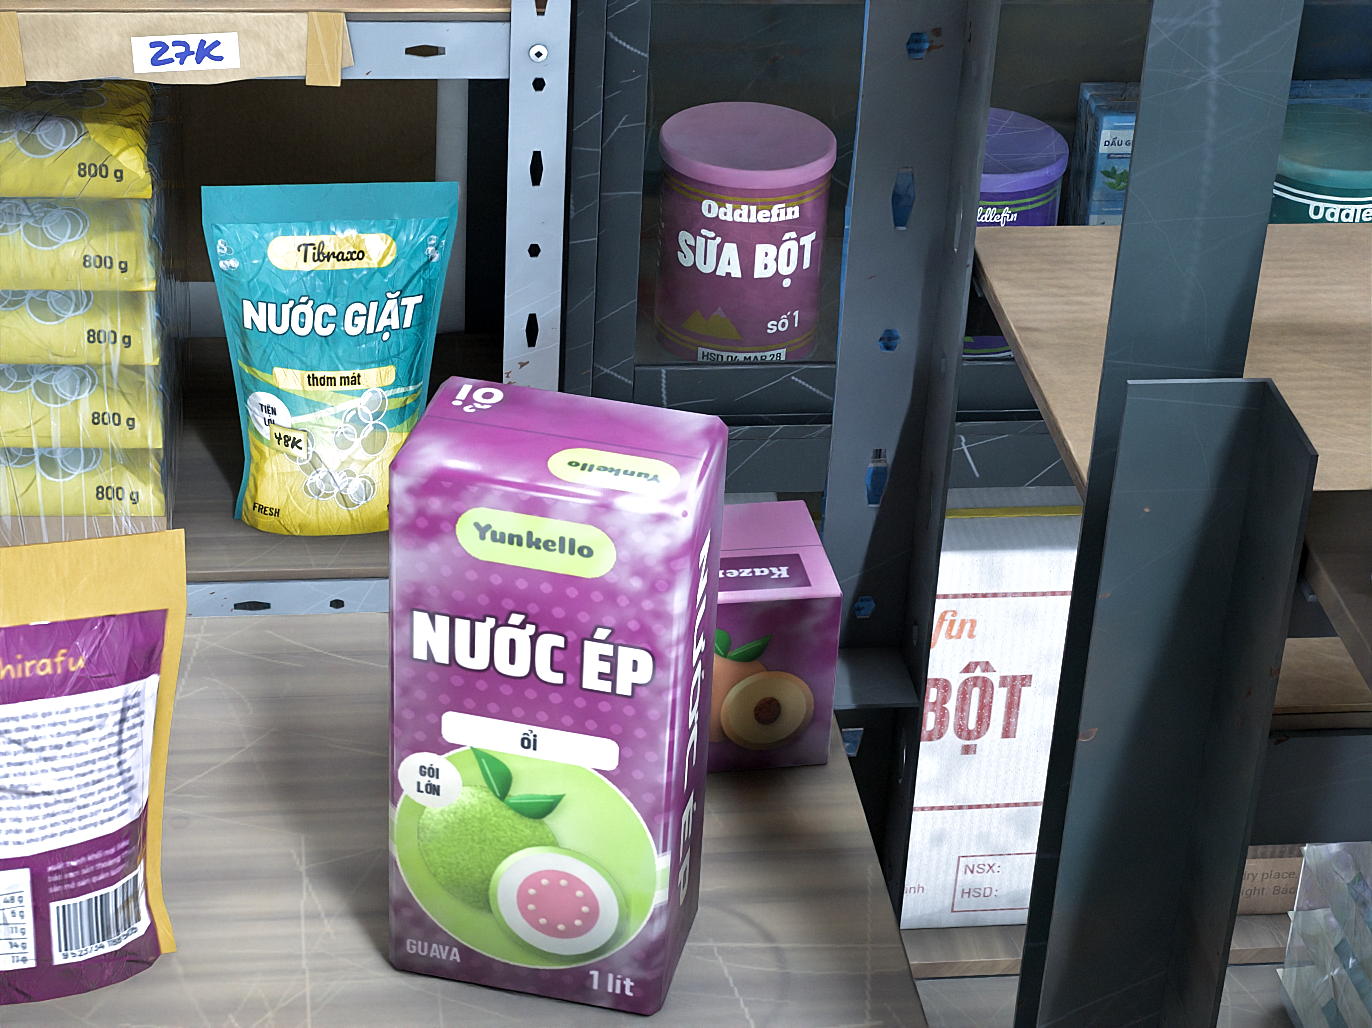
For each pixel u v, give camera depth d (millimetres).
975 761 2376
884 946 1036
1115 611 803
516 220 2020
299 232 2084
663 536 901
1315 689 870
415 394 2154
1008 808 2405
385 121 2373
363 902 1042
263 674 1159
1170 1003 868
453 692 946
